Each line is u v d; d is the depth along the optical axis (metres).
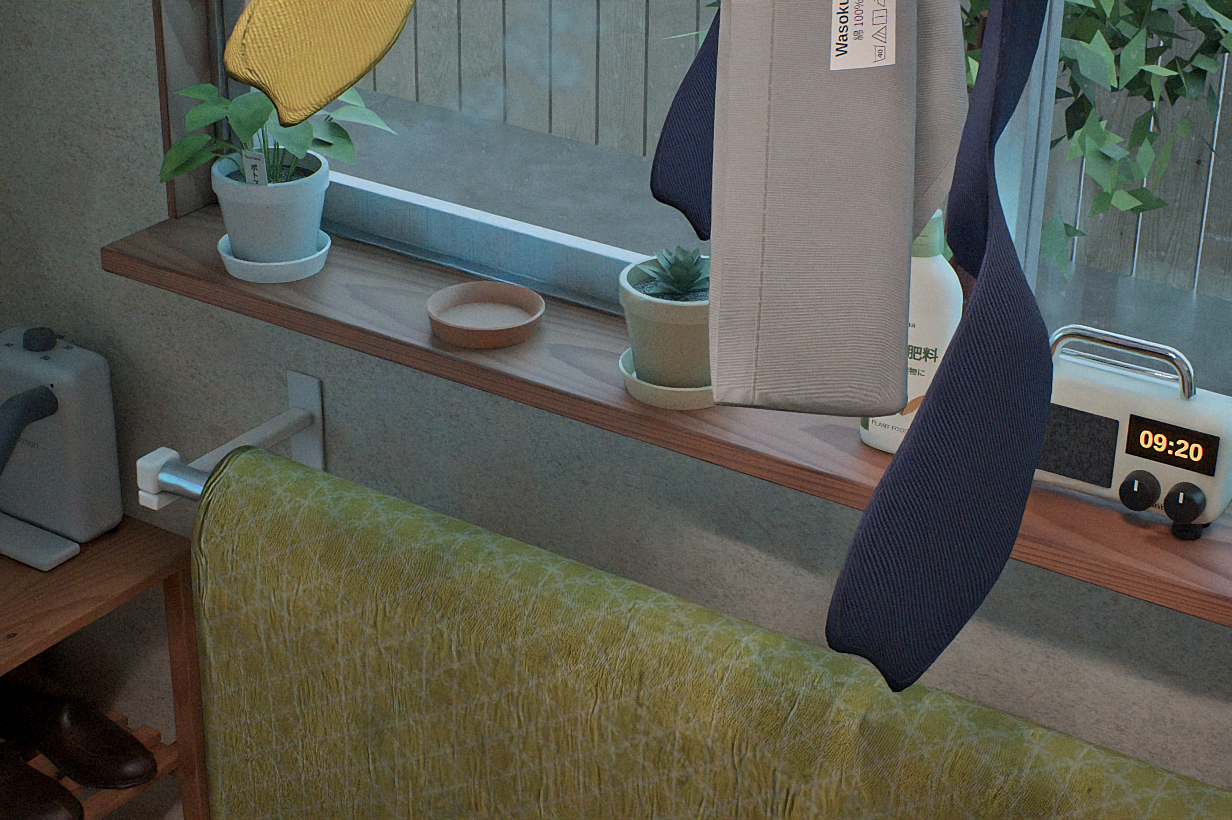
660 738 1.737
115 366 2.344
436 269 2.103
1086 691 1.816
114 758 2.392
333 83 0.833
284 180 2.075
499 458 2.085
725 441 1.805
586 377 1.904
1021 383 0.734
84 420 2.259
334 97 0.836
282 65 0.820
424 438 2.130
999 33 0.683
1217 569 1.636
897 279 0.897
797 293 0.889
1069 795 1.570
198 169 2.210
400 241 2.156
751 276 0.885
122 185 2.237
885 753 1.636
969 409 0.716
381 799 1.946
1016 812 1.585
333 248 2.144
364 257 2.126
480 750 1.855
